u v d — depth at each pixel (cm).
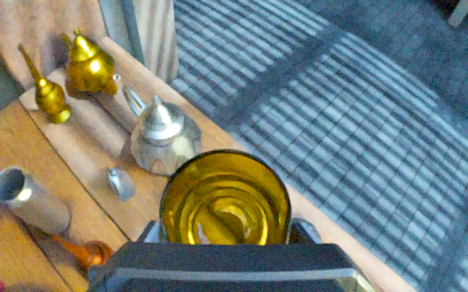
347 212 143.4
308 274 11.4
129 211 56.7
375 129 166.8
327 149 158.2
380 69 189.9
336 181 150.3
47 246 51.8
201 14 199.4
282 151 156.1
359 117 169.5
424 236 140.6
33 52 64.6
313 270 11.5
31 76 68.3
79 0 65.6
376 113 172.0
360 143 161.5
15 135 61.7
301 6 212.8
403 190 150.9
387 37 206.0
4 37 55.8
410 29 214.9
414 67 194.5
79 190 57.5
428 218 145.0
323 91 175.7
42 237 52.5
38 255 50.8
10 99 96.0
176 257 12.1
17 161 58.9
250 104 167.1
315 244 13.5
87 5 68.4
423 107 178.8
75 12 67.0
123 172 60.0
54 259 50.9
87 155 61.1
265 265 11.8
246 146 155.3
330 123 165.7
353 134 163.8
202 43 186.5
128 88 54.6
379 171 154.8
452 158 162.8
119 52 74.6
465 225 144.2
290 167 152.0
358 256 55.9
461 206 149.0
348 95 176.1
